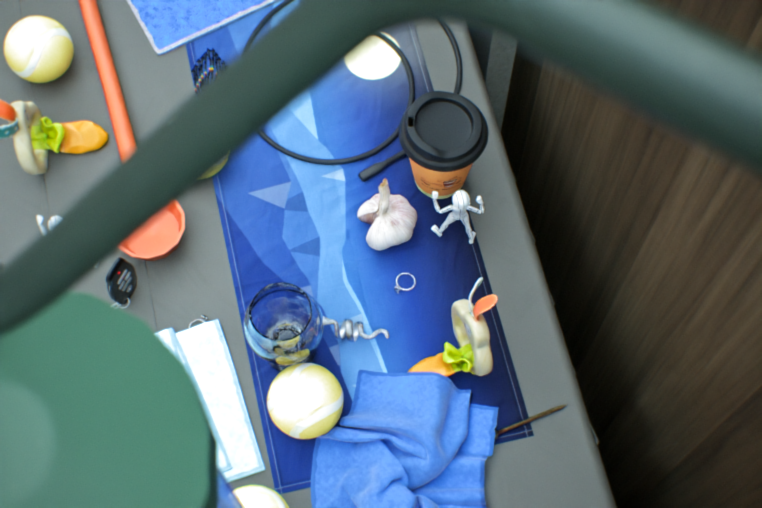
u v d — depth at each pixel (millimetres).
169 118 123
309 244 1155
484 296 1132
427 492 1053
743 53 88
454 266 1144
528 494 1061
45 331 226
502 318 1124
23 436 207
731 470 1010
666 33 89
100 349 225
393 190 1176
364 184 1179
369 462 1062
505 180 1179
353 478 1056
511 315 1125
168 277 1146
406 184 1178
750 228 877
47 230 140
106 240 135
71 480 208
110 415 216
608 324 1297
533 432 1082
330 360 1110
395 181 1180
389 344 1115
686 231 996
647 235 1120
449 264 1145
